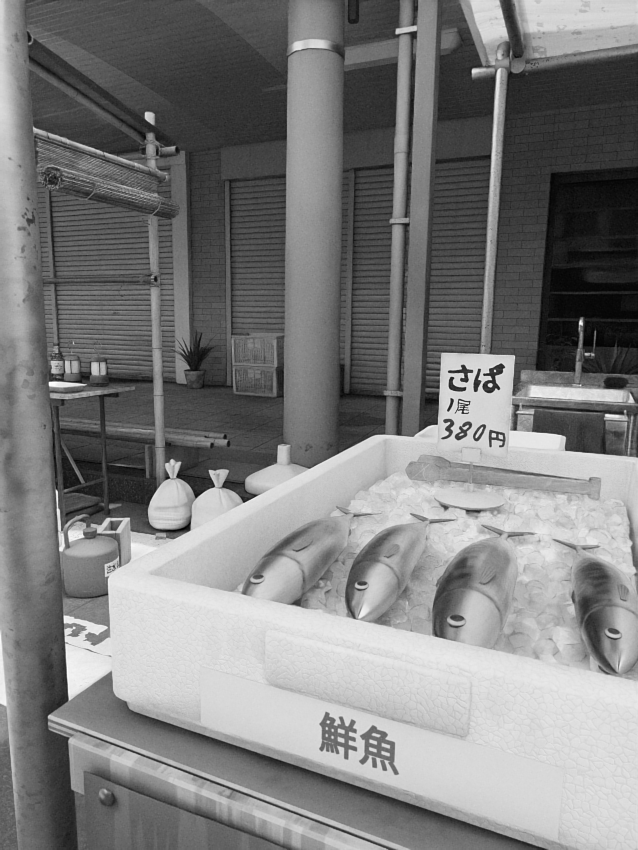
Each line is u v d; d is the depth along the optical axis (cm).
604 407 200.0
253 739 37.6
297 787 36.3
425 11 295.2
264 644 36.2
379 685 33.2
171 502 302.2
